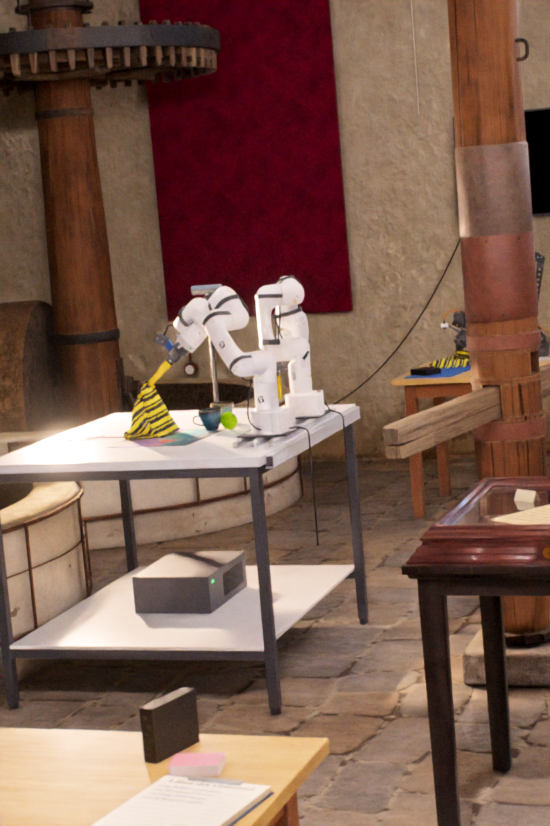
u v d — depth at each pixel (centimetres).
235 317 580.5
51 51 837.7
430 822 453.9
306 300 1038.3
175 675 612.8
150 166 1065.3
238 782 275.3
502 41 541.5
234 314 580.5
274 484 897.9
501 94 543.0
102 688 604.0
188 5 1033.6
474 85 543.9
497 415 555.5
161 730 293.2
